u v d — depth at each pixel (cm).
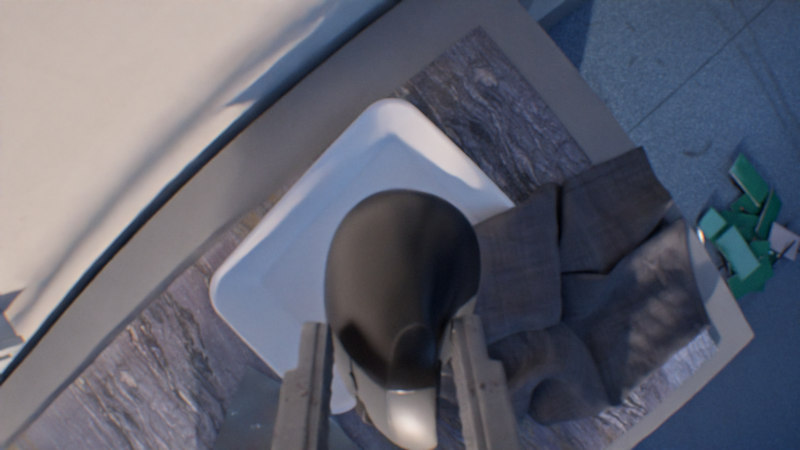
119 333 41.8
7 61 16.1
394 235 19.3
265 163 40.5
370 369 18.2
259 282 40.2
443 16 39.3
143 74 25.3
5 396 43.0
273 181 40.5
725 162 125.2
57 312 44.4
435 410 18.0
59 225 31.2
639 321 38.6
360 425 40.7
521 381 36.8
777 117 123.6
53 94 20.2
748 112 124.2
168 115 31.6
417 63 39.6
